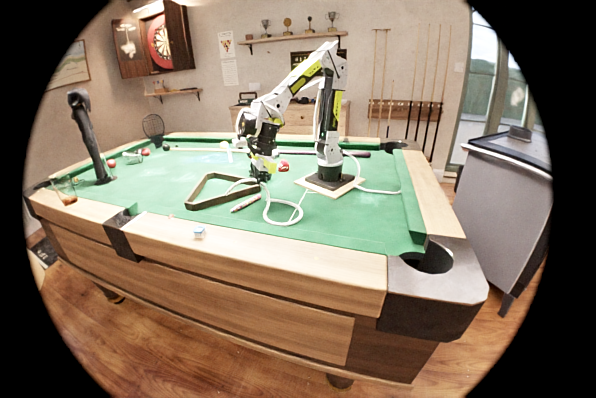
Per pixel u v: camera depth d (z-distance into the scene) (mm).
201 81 2967
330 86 721
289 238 556
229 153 1130
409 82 2237
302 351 665
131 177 1073
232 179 950
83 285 1456
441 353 994
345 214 703
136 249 639
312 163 1101
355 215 696
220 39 2621
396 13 1975
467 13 1735
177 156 1318
